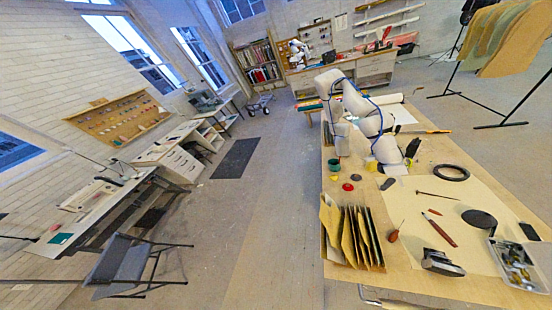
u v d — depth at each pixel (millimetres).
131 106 2420
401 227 715
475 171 829
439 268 509
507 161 1632
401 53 4569
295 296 1227
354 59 3367
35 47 1707
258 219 1840
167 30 3205
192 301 1373
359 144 1224
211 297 1360
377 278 603
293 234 1603
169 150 2338
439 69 3774
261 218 1840
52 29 1831
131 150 2390
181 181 2672
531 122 1932
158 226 2145
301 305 1179
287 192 2041
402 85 3608
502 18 1652
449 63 3898
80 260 1810
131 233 2170
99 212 1599
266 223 1774
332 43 4812
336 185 981
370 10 4209
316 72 3707
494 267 549
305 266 1364
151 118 2666
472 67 2193
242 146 3268
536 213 1250
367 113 560
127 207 2083
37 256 1565
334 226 617
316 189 1963
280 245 1551
